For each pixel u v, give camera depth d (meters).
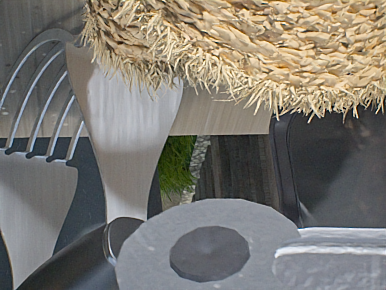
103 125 0.361
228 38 0.231
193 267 0.066
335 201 0.389
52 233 0.449
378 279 0.063
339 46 0.244
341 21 0.237
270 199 1.563
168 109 0.384
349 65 0.254
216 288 0.065
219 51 0.236
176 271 0.067
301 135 0.408
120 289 0.066
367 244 0.066
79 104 0.358
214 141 2.122
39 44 0.409
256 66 0.241
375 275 0.063
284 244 0.068
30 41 0.420
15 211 0.443
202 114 0.502
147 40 0.235
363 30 0.246
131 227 0.346
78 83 0.362
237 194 1.829
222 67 0.241
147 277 0.067
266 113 0.507
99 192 0.718
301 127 0.409
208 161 2.224
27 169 0.461
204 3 0.221
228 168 1.956
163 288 0.066
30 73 0.447
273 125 0.411
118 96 0.371
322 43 0.240
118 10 0.247
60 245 0.692
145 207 0.359
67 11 0.400
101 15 0.266
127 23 0.236
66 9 0.398
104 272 0.343
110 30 0.265
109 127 0.363
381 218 0.376
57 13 0.401
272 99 0.252
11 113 0.484
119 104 0.370
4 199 0.443
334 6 0.230
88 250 0.348
